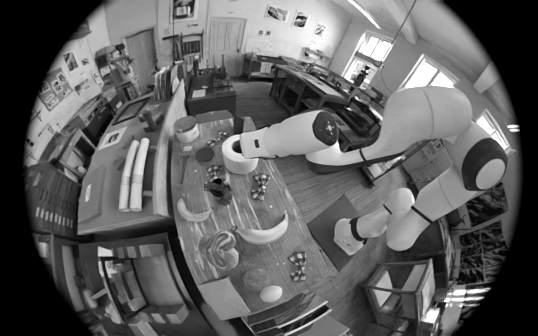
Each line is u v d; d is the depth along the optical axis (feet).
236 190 1.631
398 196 1.011
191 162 1.684
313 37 8.260
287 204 1.681
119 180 1.152
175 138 1.839
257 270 1.032
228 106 4.185
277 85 7.989
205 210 1.396
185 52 6.005
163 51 4.806
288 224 1.535
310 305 1.316
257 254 1.260
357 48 7.901
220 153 1.879
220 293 0.792
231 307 0.719
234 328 0.987
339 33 7.574
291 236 1.457
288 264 1.253
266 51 9.221
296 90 6.247
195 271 0.968
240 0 3.026
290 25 6.591
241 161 1.480
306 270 1.235
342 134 4.612
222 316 0.623
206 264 1.055
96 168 0.918
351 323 1.986
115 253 0.508
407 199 0.896
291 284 1.108
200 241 1.103
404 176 8.466
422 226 0.571
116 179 1.133
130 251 0.612
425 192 0.604
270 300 0.833
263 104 8.290
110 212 0.860
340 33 7.559
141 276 0.627
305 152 0.777
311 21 6.156
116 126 1.603
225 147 1.535
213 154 1.791
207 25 4.553
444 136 0.273
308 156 1.034
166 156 1.642
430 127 0.307
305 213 4.720
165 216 1.174
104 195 0.912
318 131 0.623
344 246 1.661
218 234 1.191
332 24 6.379
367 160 0.726
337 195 5.487
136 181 1.082
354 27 5.888
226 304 0.729
